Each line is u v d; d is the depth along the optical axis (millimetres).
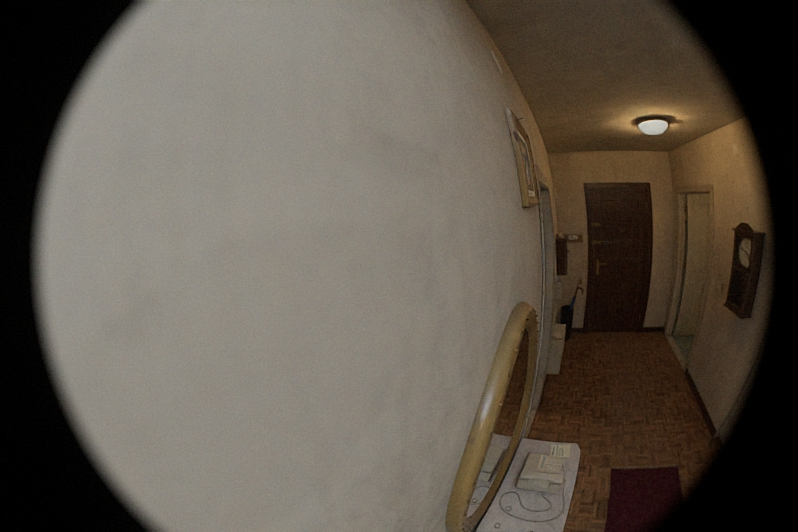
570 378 2228
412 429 175
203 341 67
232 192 79
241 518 54
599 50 525
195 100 58
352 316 130
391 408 154
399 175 164
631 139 1646
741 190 535
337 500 105
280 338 96
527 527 461
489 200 321
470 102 295
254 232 88
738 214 613
